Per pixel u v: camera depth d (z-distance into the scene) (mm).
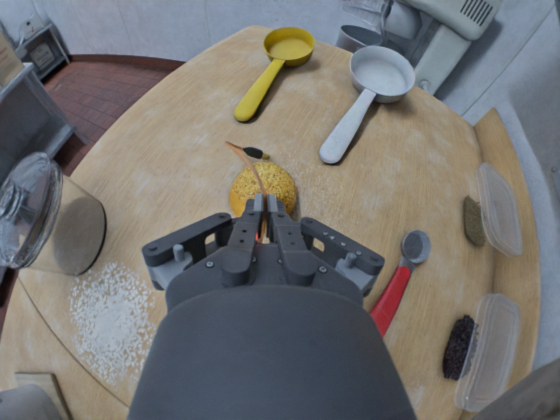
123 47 1512
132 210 206
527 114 218
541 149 182
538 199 183
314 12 849
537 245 150
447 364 157
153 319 165
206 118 270
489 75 358
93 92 1529
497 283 204
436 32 432
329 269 88
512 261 189
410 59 684
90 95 1508
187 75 313
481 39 381
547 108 156
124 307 163
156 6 1009
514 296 160
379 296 198
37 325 123
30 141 955
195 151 246
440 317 191
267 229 144
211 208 218
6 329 97
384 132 300
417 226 238
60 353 120
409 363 167
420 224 239
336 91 329
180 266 87
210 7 982
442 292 204
